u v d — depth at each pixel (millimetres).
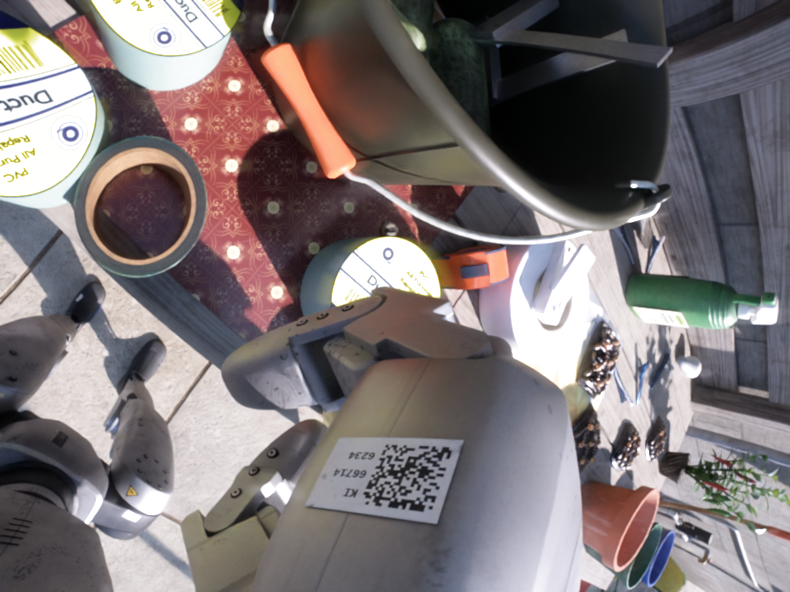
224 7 242
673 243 772
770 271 616
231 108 320
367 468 52
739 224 628
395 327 94
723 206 627
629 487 861
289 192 358
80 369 920
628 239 698
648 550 749
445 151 222
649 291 655
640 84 284
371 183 278
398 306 106
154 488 444
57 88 194
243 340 351
